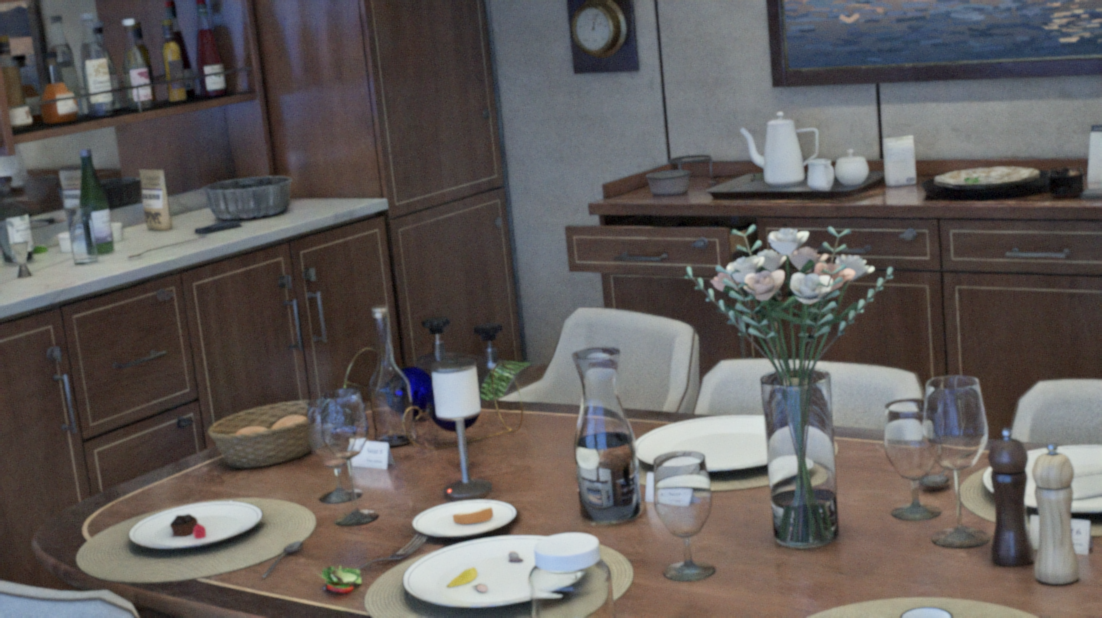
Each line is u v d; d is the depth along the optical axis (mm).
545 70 5517
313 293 4969
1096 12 4464
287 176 5434
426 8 5336
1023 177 4495
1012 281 4300
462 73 5496
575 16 5321
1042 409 2896
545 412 3291
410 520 2742
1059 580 2222
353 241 5102
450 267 5486
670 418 3164
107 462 4370
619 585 2371
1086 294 4199
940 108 4787
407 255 5308
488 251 5646
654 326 3681
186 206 5328
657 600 2312
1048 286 4249
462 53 5492
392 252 5258
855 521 2534
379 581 2479
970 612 2162
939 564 2337
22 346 4141
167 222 4992
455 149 5482
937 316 4437
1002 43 4625
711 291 2447
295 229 4869
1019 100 4653
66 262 4593
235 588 2519
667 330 3635
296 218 4968
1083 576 2246
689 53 5202
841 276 2338
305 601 2439
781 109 5069
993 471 2299
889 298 4503
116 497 3026
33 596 2385
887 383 3077
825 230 4565
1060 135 4611
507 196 5736
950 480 2670
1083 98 4553
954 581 2273
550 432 3153
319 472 3051
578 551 2136
